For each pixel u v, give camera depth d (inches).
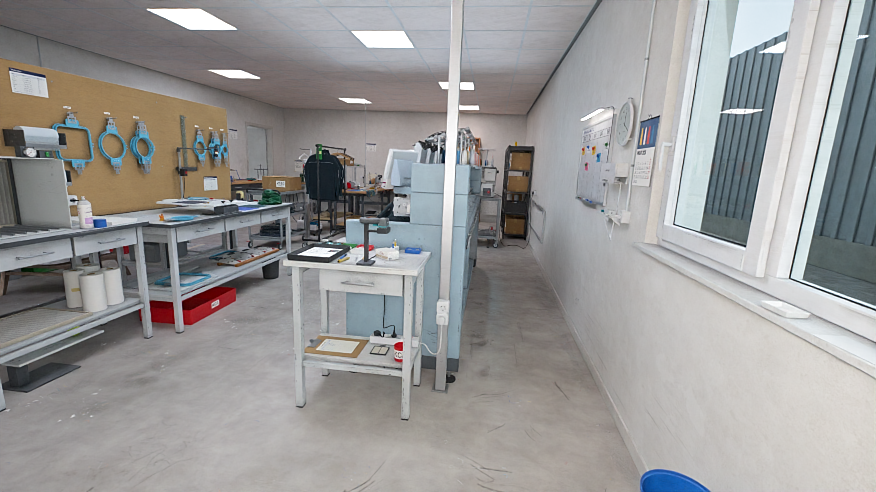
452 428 81.53
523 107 336.21
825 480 34.35
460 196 90.10
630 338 81.16
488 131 386.94
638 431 74.17
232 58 213.14
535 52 178.86
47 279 164.40
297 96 329.59
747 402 44.88
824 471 34.50
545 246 206.76
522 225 307.03
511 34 156.50
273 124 392.61
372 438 77.53
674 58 70.82
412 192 91.41
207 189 168.21
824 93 41.00
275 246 245.74
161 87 258.74
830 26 39.88
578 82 150.19
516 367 107.89
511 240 302.22
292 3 135.01
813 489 35.49
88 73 212.04
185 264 152.65
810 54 42.11
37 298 142.93
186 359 104.59
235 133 335.61
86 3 143.14
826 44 40.20
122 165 128.86
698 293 56.61
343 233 301.16
